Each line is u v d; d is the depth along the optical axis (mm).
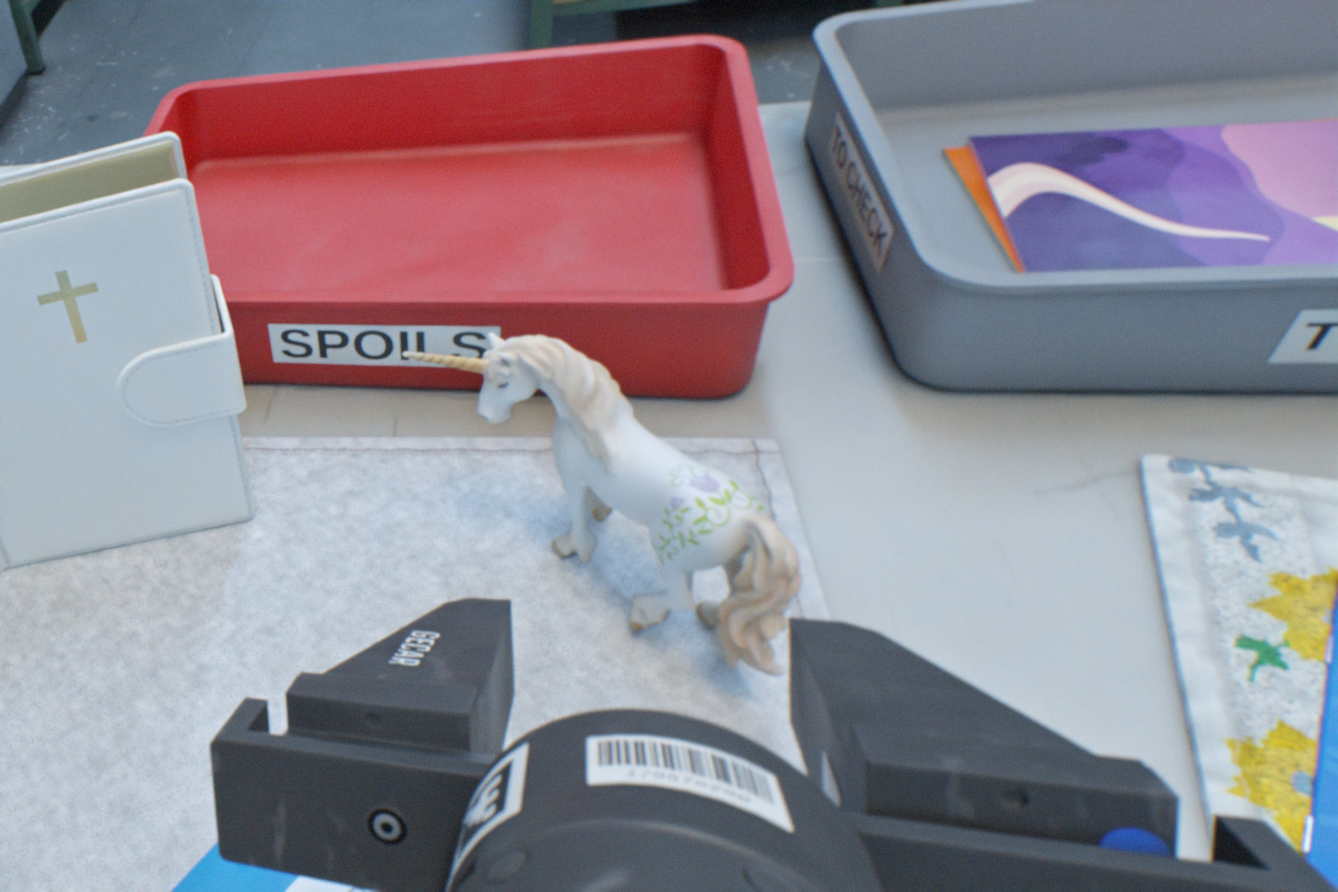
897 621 379
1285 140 485
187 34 3006
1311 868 132
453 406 515
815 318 495
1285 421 396
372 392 538
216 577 473
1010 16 534
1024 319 410
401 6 2768
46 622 481
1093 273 391
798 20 2211
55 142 2722
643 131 625
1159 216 472
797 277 518
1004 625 368
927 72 563
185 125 720
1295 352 389
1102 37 529
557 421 406
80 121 2774
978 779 151
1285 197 461
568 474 401
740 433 458
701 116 603
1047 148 523
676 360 464
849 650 210
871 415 447
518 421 497
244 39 2878
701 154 602
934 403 443
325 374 541
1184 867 135
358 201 662
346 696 198
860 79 575
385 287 591
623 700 382
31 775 424
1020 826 149
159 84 2811
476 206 625
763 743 358
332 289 603
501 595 428
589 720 162
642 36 2331
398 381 527
